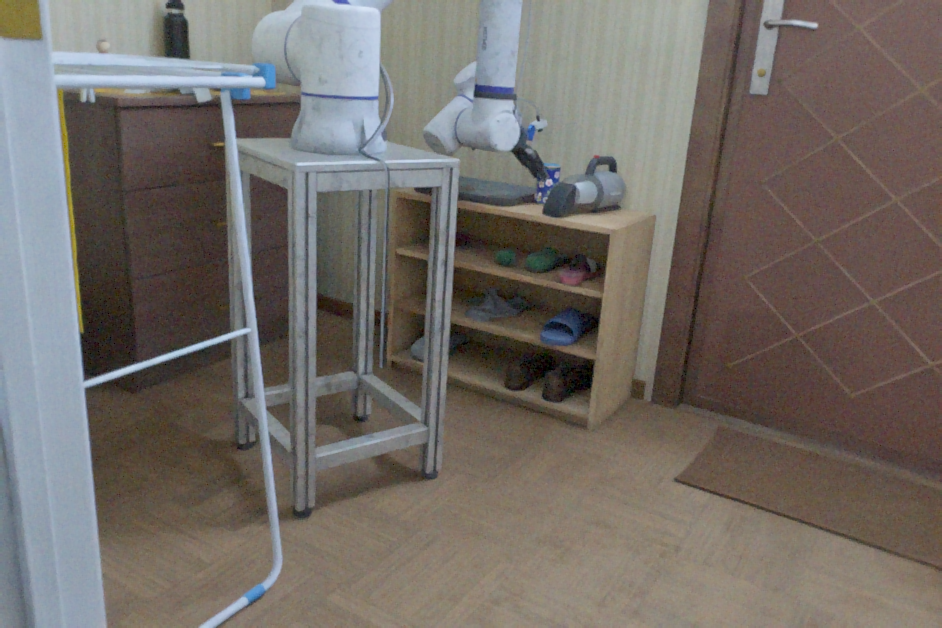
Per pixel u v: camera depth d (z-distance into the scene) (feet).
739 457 6.721
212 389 7.411
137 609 4.526
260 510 5.555
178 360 7.599
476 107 6.326
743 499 6.043
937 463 6.654
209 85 3.712
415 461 6.354
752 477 6.404
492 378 7.692
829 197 6.594
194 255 7.361
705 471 6.450
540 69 7.590
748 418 7.421
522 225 8.009
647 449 6.805
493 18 6.072
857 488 6.340
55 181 2.069
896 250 6.422
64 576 2.352
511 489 6.036
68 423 2.254
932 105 6.063
